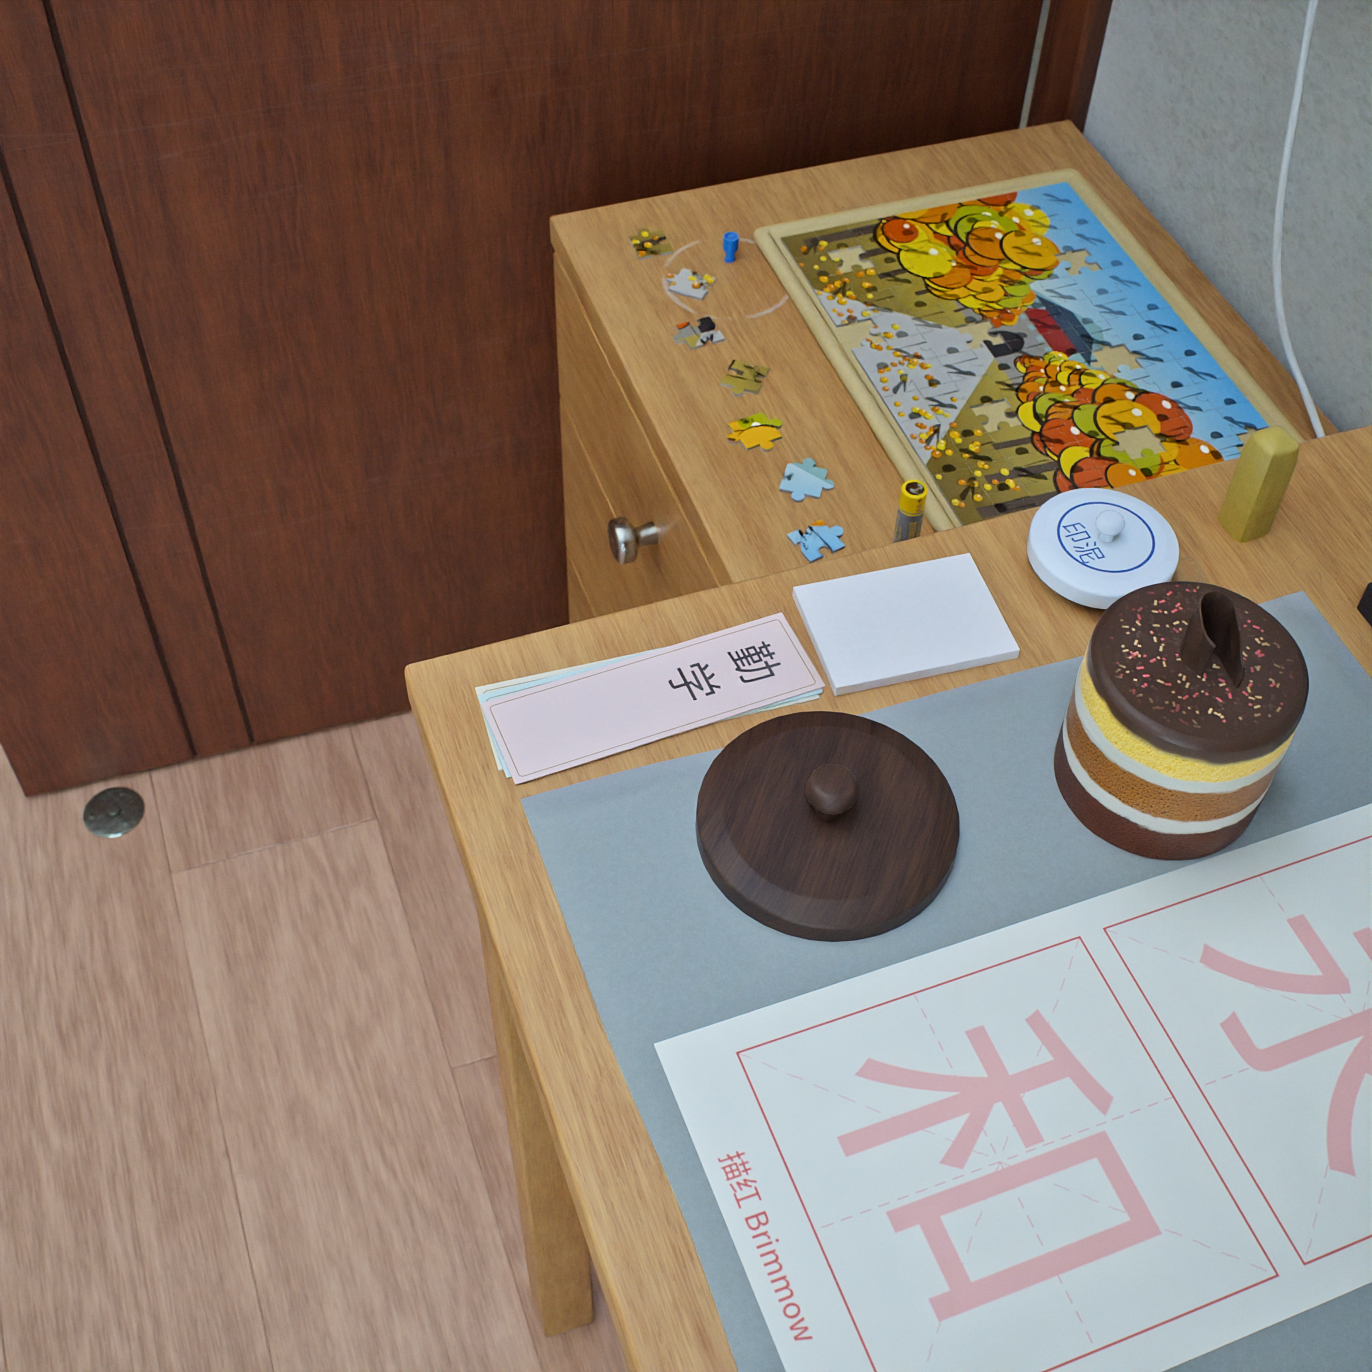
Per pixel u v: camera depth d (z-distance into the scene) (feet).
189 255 3.955
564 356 4.012
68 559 4.537
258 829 5.181
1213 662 2.127
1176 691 2.096
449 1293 4.306
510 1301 4.298
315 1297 4.289
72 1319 4.233
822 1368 1.811
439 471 4.717
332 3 3.598
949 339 3.525
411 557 4.936
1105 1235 1.910
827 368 3.493
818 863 2.168
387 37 3.697
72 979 4.840
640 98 4.012
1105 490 2.591
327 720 5.367
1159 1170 1.961
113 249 3.891
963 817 2.270
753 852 2.176
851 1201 1.930
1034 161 3.981
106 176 3.736
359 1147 4.547
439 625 5.194
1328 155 3.332
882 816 2.216
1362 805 2.298
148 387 4.201
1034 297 3.621
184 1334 4.220
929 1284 1.871
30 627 4.678
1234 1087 2.029
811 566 2.560
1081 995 2.103
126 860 5.098
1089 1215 1.925
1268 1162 1.969
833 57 4.089
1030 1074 2.034
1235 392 3.446
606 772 2.311
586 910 2.166
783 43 4.017
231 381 4.266
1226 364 3.500
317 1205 4.442
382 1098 4.638
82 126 3.640
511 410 4.629
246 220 3.932
